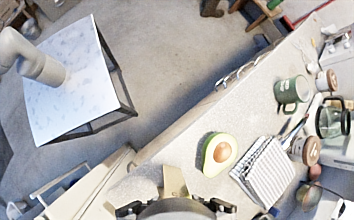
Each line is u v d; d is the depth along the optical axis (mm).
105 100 484
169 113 1281
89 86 476
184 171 365
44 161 1094
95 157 1180
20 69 253
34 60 266
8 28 145
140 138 1241
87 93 475
